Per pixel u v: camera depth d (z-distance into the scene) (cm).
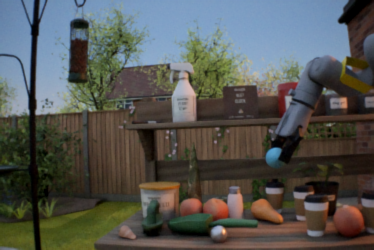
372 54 60.9
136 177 582.6
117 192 588.2
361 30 360.5
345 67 74.1
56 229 386.7
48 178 487.4
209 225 82.0
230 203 95.8
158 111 117.3
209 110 114.0
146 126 104.6
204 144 562.5
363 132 376.9
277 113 109.6
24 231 368.6
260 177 112.7
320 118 94.8
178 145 570.5
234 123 99.5
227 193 551.5
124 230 81.0
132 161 584.7
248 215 101.8
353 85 72.7
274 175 111.8
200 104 114.6
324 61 73.1
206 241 76.9
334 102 96.9
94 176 597.7
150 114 117.8
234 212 94.8
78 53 99.9
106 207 530.6
